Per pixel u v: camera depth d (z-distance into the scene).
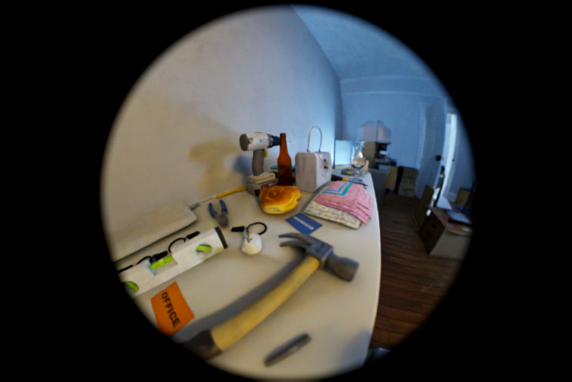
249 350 0.055
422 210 1.026
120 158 0.164
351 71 1.640
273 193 0.312
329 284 0.124
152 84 0.172
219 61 0.326
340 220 0.243
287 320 0.087
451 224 0.486
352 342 0.056
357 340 0.056
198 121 0.367
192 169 0.397
